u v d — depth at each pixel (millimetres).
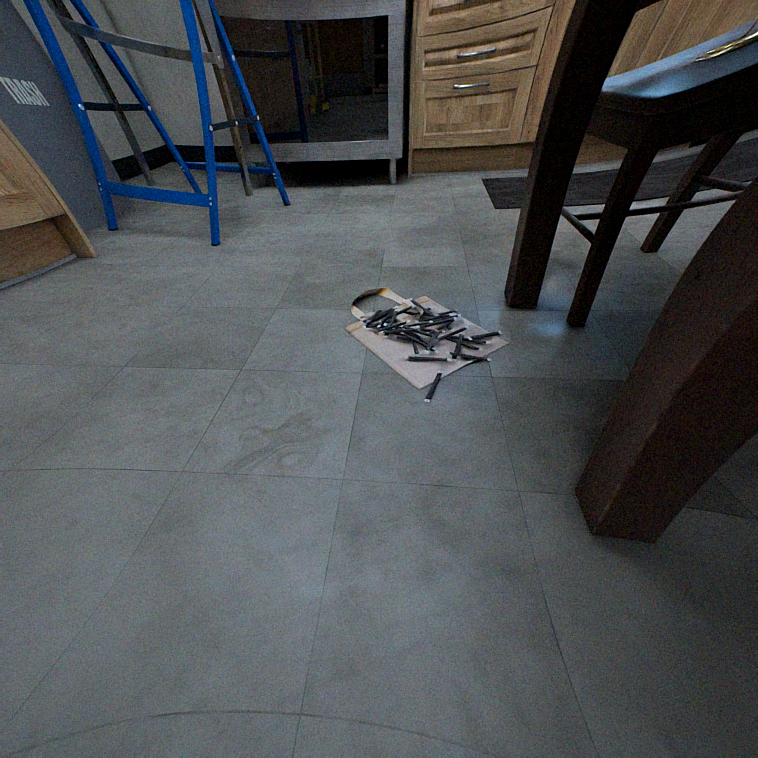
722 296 387
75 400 917
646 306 1115
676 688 497
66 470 762
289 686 489
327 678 491
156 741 478
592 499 606
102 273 1466
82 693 517
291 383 927
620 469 530
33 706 521
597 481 591
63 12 1677
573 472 700
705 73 826
